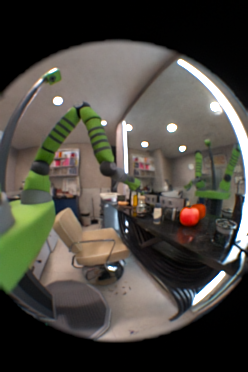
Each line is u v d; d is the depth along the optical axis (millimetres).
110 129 1857
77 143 2393
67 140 2112
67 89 554
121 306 336
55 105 782
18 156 1622
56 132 293
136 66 293
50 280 484
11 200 1249
